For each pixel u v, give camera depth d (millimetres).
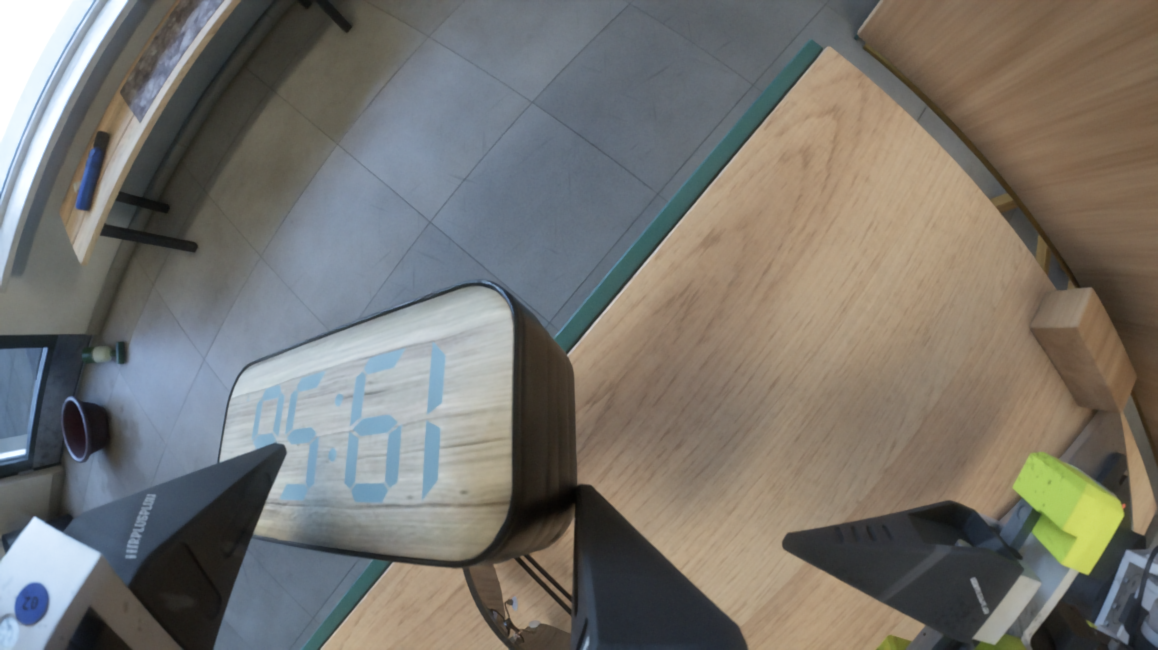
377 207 1252
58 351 1269
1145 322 174
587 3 1166
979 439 252
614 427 279
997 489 250
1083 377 214
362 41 1245
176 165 1342
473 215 1222
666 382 275
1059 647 80
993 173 246
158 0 829
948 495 256
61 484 1515
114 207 1191
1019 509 94
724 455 273
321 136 1268
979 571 79
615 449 280
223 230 1321
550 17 1179
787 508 269
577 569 99
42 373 1220
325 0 1077
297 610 1341
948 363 254
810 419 266
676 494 277
